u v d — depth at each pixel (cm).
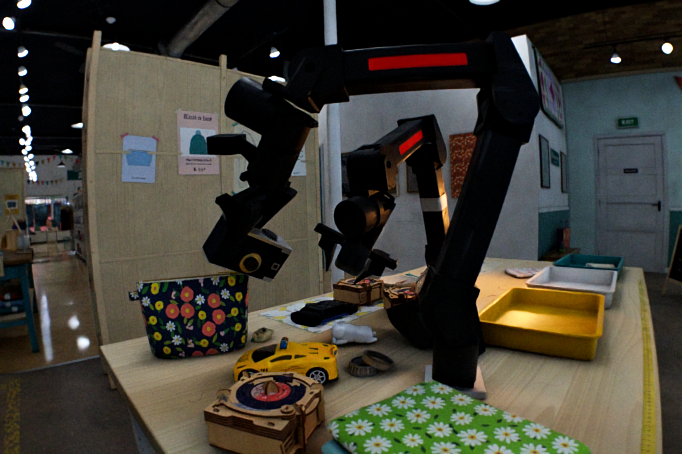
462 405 28.0
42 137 1046.4
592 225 487.1
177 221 215.0
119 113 184.1
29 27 405.3
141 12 451.1
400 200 485.9
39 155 1370.5
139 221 197.3
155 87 198.4
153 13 460.7
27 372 189.8
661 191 406.7
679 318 239.4
